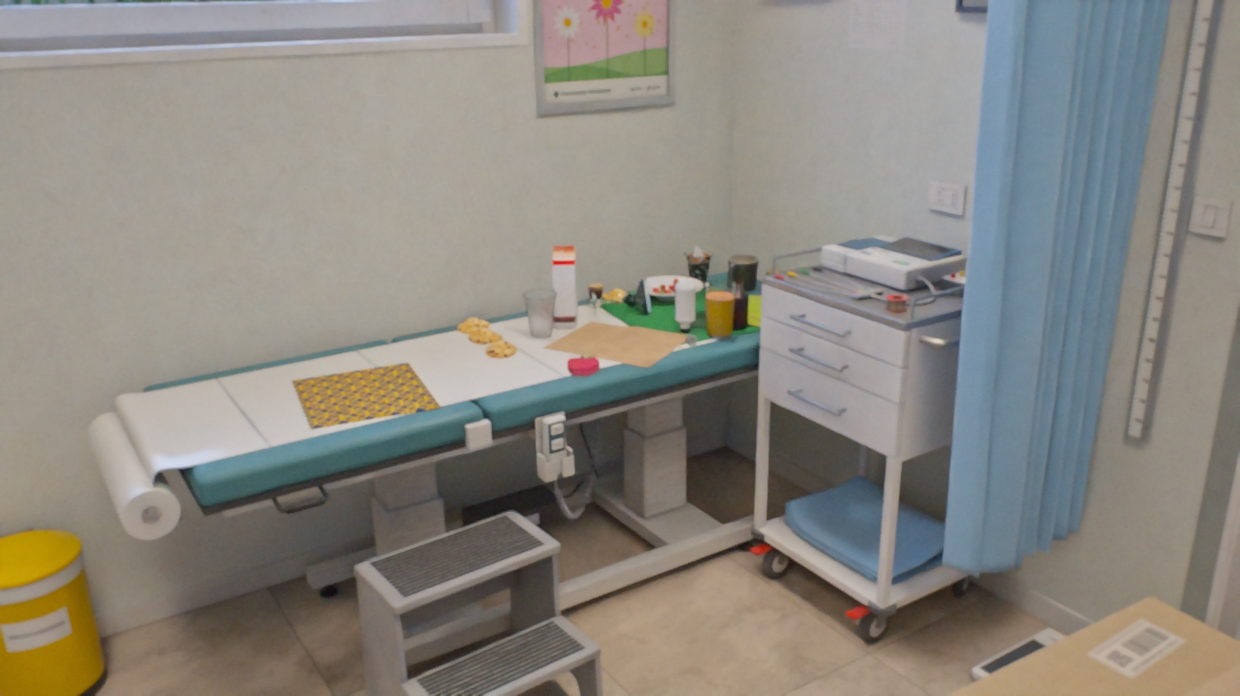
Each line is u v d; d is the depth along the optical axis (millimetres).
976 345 2222
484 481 3317
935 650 2672
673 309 3122
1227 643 1831
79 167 2441
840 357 2551
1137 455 2469
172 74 2497
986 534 2350
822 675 2581
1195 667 1768
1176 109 2234
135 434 2295
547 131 3101
